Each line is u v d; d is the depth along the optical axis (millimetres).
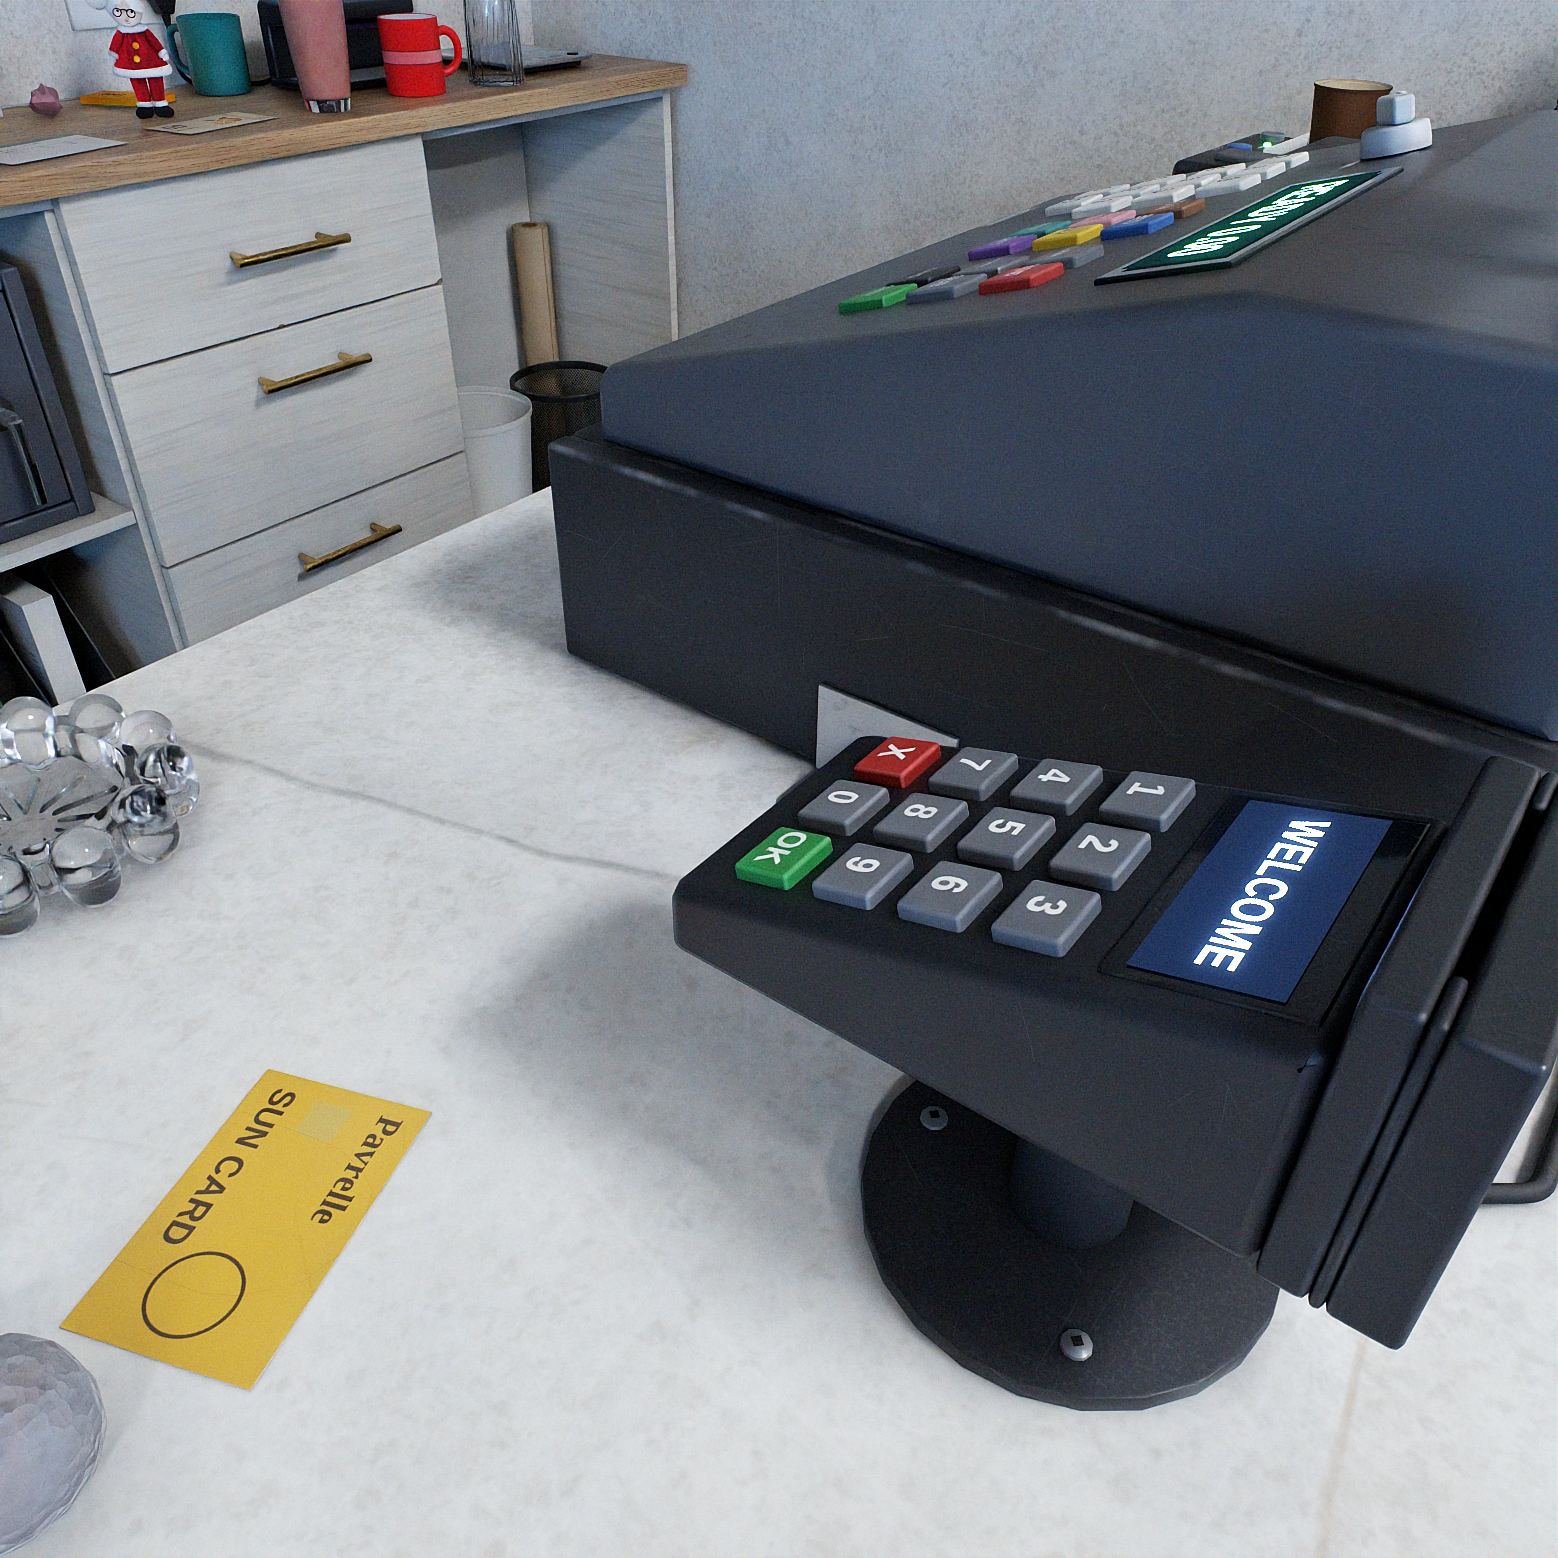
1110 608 410
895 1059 287
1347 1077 215
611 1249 334
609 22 2207
